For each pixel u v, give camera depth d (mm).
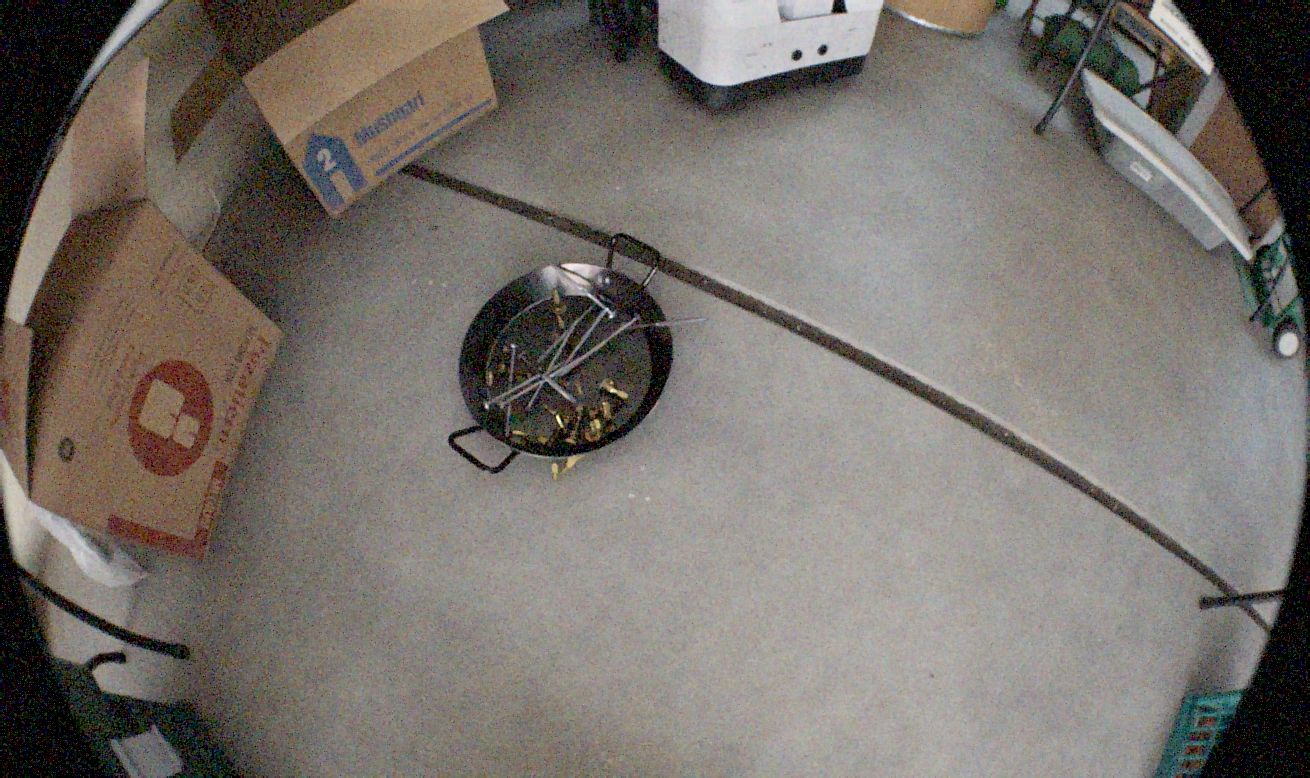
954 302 876
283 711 608
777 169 997
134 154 423
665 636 675
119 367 475
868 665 650
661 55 1031
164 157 780
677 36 928
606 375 819
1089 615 648
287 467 764
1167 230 1011
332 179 901
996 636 652
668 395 808
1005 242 939
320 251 941
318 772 573
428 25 706
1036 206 990
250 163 1057
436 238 938
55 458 350
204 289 631
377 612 680
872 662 651
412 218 962
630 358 830
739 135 1038
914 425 785
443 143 1050
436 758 600
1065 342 847
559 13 1287
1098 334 856
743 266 900
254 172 1074
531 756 608
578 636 675
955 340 845
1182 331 869
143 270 490
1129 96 1218
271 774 559
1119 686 588
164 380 575
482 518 737
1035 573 685
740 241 922
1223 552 651
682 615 685
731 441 779
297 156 795
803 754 605
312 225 973
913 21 1330
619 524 734
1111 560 681
